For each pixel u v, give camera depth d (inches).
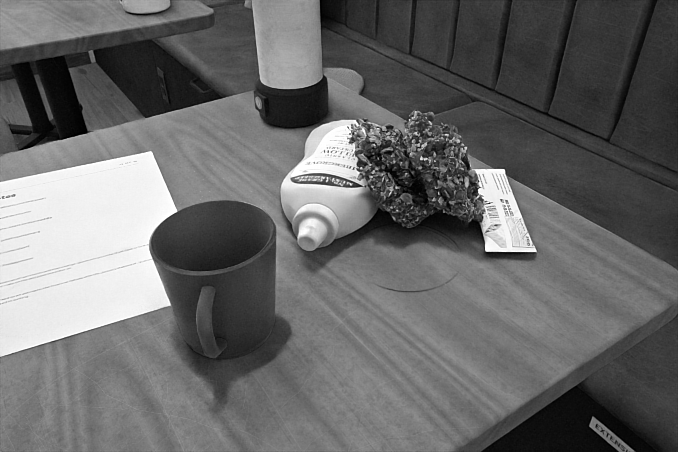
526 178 43.51
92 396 16.25
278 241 21.82
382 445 14.78
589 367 17.26
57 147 28.34
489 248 20.57
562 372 16.57
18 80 87.27
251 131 29.33
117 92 109.26
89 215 23.46
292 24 26.66
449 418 15.38
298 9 26.38
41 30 43.37
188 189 24.97
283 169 26.17
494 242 20.67
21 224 23.05
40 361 17.34
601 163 45.01
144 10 46.00
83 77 115.66
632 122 45.85
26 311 19.05
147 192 24.79
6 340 18.03
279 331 18.06
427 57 63.40
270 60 27.81
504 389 16.10
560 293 19.18
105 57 111.86
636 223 38.60
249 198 24.28
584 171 44.11
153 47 80.73
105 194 24.72
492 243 20.66
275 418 15.50
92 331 18.27
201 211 17.52
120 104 104.79
